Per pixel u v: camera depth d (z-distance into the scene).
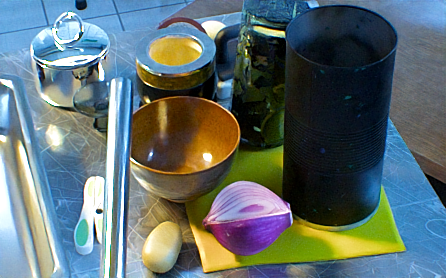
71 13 1.195
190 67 1.106
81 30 1.191
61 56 1.184
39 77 1.203
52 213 0.997
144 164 1.107
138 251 1.049
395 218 1.078
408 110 2.000
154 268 1.013
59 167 1.144
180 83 1.108
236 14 1.359
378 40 1.009
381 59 1.017
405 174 1.128
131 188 1.117
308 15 1.004
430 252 1.042
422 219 1.077
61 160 1.152
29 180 1.063
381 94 0.970
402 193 1.106
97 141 1.175
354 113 0.966
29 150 1.066
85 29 1.223
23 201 1.097
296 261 1.033
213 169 1.036
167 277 1.022
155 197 1.107
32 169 1.045
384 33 0.997
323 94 0.955
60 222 1.080
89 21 3.026
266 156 1.148
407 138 1.939
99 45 1.201
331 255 1.037
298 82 0.967
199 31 1.155
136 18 3.033
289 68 0.976
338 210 1.044
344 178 1.017
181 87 1.111
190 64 1.110
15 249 1.049
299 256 1.037
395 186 1.114
